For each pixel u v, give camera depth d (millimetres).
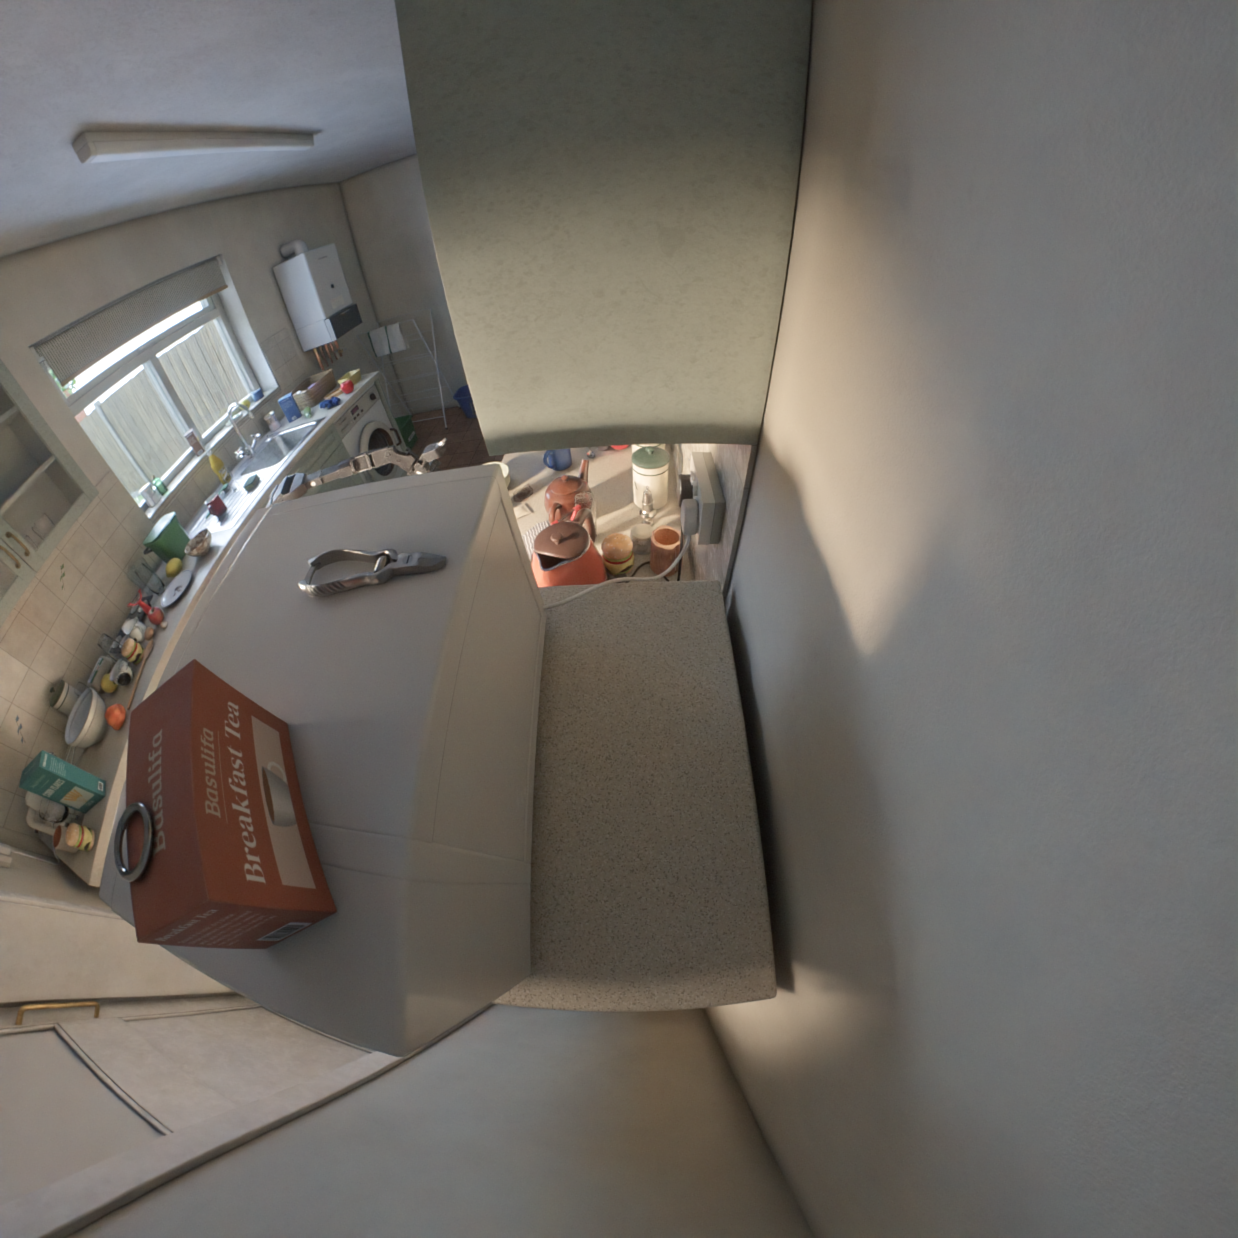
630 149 194
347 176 1566
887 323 172
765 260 272
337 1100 253
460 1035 633
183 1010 419
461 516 319
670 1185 203
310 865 151
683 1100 416
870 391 205
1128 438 63
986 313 105
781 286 291
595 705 498
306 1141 146
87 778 495
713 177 214
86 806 484
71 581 658
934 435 157
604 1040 698
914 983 146
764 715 470
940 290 125
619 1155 267
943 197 97
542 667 530
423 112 141
